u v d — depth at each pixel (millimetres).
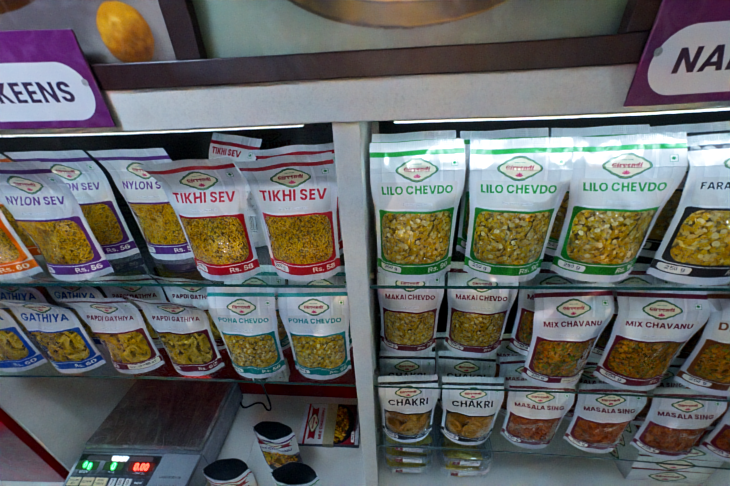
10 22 377
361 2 342
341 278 681
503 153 470
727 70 335
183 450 927
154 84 384
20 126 419
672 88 345
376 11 345
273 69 367
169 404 1036
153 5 357
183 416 998
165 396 1063
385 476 935
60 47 367
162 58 383
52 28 377
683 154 441
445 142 476
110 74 382
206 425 969
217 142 636
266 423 901
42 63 378
